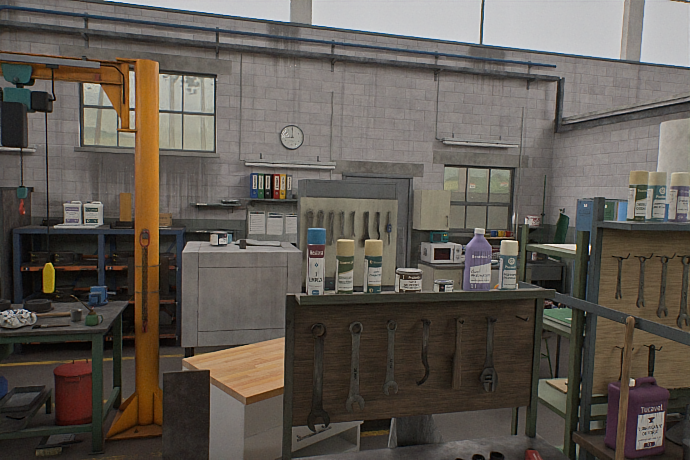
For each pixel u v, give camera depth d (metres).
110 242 6.123
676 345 2.168
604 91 7.799
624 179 6.316
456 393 1.976
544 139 7.605
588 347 2.049
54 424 3.858
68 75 3.586
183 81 6.322
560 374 5.272
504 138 7.435
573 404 2.100
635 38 7.860
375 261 1.765
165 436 1.868
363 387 1.876
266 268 3.633
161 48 6.165
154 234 3.763
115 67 3.579
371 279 1.770
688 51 8.287
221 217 6.507
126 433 3.705
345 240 1.751
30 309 3.724
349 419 1.872
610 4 7.847
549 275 7.272
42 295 5.768
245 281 3.603
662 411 1.906
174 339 6.083
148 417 3.839
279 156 6.630
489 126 7.358
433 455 1.902
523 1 7.473
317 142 6.742
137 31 6.084
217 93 6.371
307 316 1.799
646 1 8.006
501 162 7.451
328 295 1.690
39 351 5.518
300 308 1.790
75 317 3.540
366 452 1.908
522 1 7.469
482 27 7.230
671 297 2.140
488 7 7.341
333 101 6.724
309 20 6.584
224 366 2.592
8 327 3.315
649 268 2.099
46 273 3.635
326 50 6.672
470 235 7.406
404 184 7.103
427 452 1.922
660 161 2.421
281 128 6.607
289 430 1.809
